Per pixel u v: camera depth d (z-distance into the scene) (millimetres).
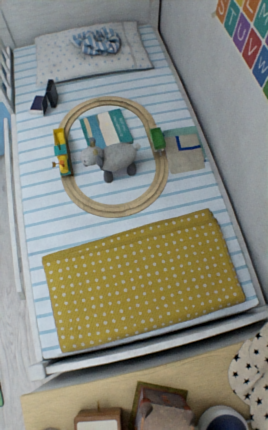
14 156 1072
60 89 1154
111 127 1062
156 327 808
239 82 789
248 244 987
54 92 1083
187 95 1242
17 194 1016
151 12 1261
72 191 972
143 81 1166
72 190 973
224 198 1008
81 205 963
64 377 832
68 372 937
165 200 977
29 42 1271
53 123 1092
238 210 1011
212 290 851
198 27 944
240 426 536
